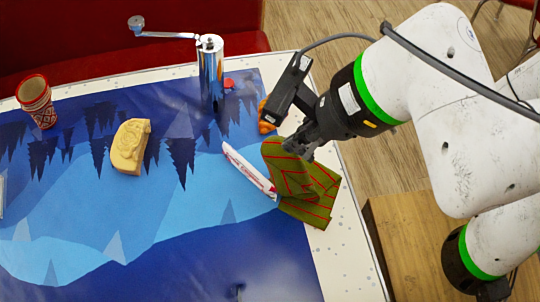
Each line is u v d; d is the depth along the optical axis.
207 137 0.879
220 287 0.718
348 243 0.775
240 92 0.947
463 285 0.771
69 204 0.780
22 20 1.187
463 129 0.386
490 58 2.202
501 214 0.618
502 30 2.374
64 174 0.813
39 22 1.222
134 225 0.768
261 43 1.451
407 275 0.785
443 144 0.400
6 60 1.299
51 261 0.715
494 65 2.173
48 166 0.820
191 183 0.821
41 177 0.806
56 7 1.198
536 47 1.679
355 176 1.731
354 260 0.758
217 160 0.852
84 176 0.814
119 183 0.811
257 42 1.452
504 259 0.633
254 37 1.465
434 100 0.406
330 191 0.828
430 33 0.408
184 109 0.914
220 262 0.742
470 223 0.728
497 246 0.629
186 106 0.919
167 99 0.927
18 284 0.682
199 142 0.872
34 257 0.715
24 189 0.788
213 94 0.855
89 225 0.760
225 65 0.990
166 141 0.869
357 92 0.499
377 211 0.855
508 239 0.603
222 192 0.815
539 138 0.364
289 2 2.302
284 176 0.739
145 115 0.901
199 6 1.363
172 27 1.411
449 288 0.772
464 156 0.384
